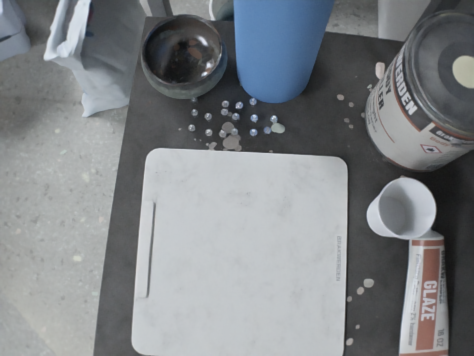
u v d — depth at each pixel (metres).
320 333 0.609
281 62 0.546
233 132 0.663
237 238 0.637
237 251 0.633
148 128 0.677
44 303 1.487
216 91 0.689
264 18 0.455
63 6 1.245
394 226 0.636
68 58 1.208
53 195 1.567
